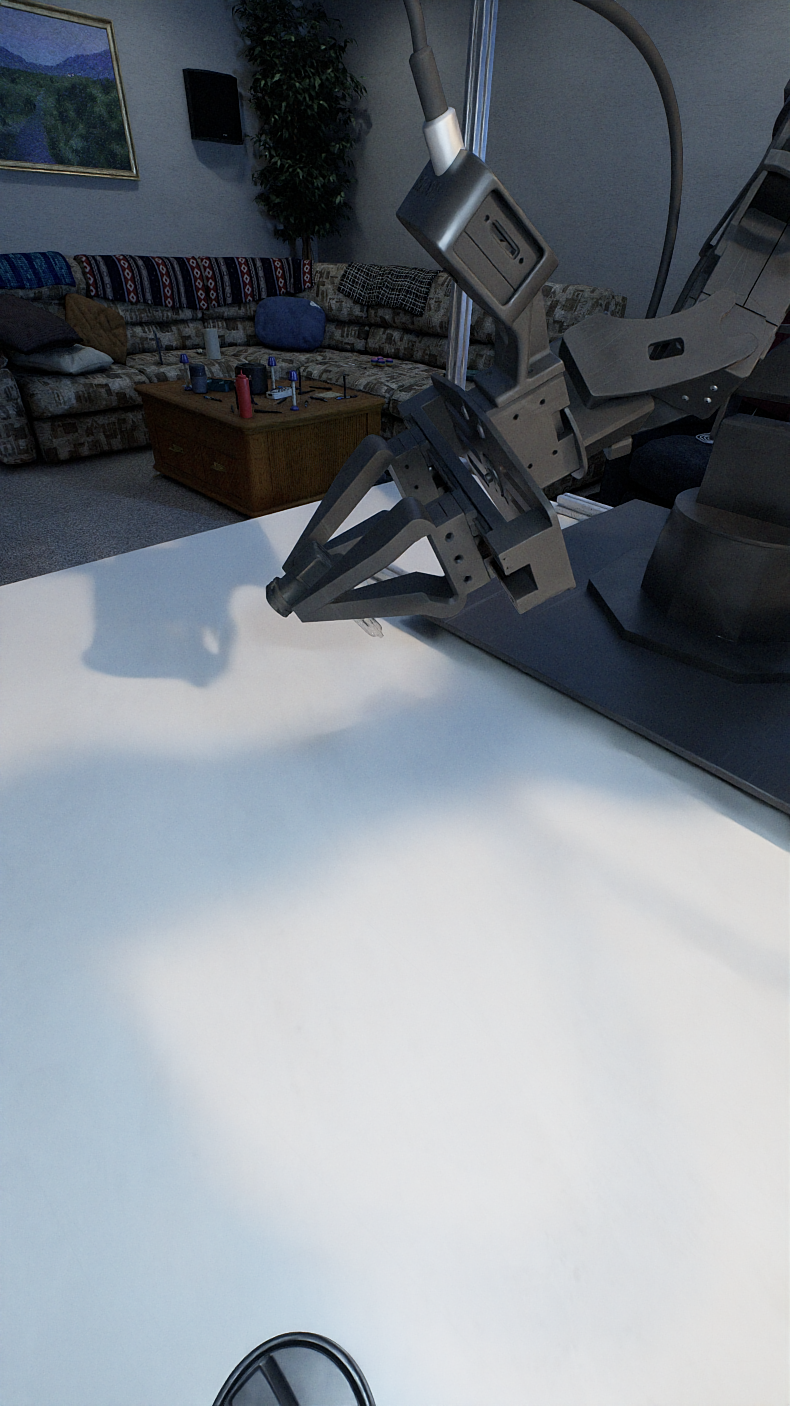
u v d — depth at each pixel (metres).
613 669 0.434
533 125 3.594
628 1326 0.192
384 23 3.952
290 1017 0.262
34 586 0.556
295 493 3.108
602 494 3.077
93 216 3.961
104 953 0.282
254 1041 0.254
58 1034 0.254
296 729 0.411
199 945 0.287
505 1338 0.189
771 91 2.847
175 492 3.353
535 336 0.246
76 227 3.926
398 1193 0.216
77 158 3.762
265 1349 0.176
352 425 3.166
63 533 2.873
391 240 4.573
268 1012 0.263
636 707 0.399
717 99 2.988
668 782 0.383
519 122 3.639
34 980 0.271
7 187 3.619
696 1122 0.236
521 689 0.456
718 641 0.451
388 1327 0.190
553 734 0.416
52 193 3.771
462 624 0.476
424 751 0.398
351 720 0.421
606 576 0.531
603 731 0.421
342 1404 0.167
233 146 4.338
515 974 0.281
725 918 0.308
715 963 0.288
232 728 0.410
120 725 0.408
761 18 2.774
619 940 0.296
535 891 0.317
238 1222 0.208
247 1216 0.209
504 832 0.347
